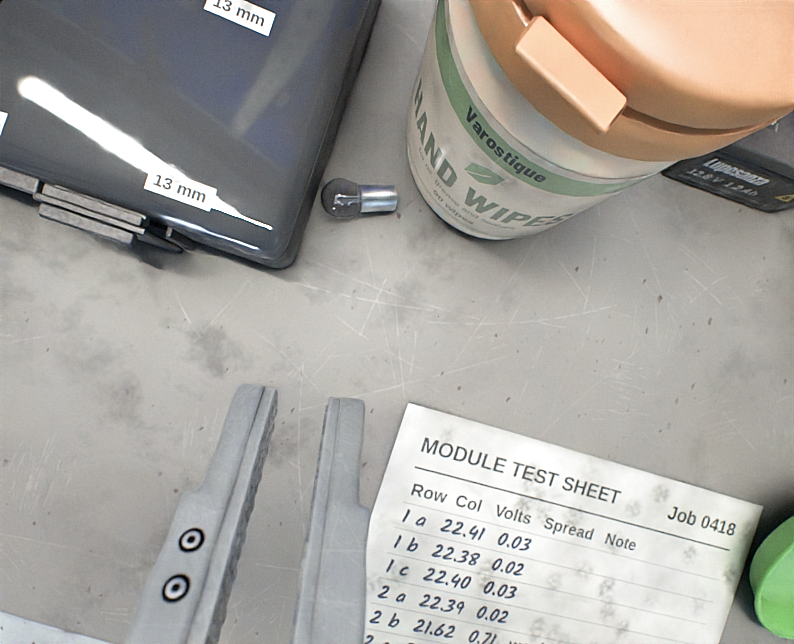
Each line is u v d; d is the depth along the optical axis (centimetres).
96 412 23.5
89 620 24.0
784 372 30.5
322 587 8.4
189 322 24.0
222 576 8.2
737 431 30.2
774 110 10.1
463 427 26.8
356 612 8.3
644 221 28.1
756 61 9.3
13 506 23.1
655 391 28.9
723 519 30.4
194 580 8.0
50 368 23.0
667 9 8.9
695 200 28.6
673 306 28.8
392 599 26.8
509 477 27.5
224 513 9.0
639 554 29.4
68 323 23.0
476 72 13.4
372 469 26.1
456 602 27.5
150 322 23.6
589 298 27.7
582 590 28.9
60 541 23.6
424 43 25.1
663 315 28.7
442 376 26.5
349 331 25.4
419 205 25.6
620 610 29.5
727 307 29.4
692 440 29.6
